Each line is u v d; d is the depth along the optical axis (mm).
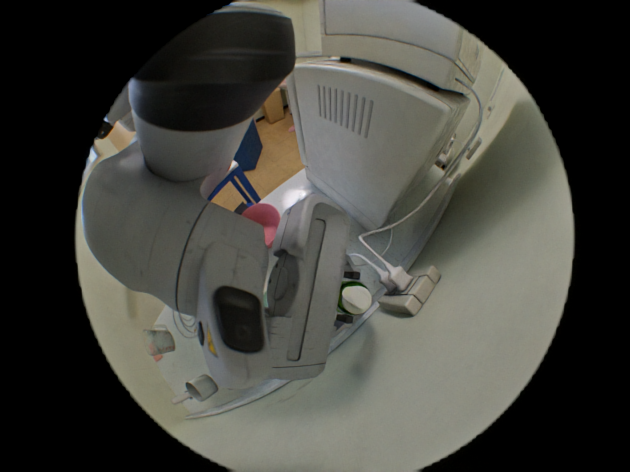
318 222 158
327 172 339
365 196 294
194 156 58
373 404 70
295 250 129
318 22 585
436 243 275
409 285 191
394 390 72
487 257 94
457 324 80
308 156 347
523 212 54
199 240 63
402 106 110
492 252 89
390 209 262
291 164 1567
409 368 85
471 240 145
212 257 62
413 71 89
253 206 382
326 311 144
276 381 247
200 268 60
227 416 138
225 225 79
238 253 75
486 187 165
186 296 56
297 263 125
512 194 80
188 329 315
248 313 59
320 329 136
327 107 185
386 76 104
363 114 155
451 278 140
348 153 239
